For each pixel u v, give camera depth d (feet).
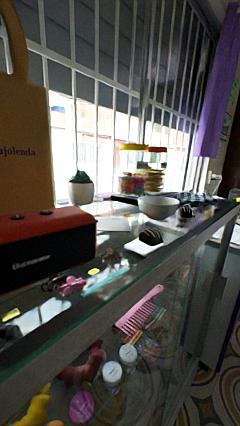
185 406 2.796
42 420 0.919
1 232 0.519
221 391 2.997
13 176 1.062
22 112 1.029
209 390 3.005
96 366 1.151
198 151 4.656
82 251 0.696
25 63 0.983
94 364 1.156
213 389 3.023
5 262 0.520
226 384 3.095
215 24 4.227
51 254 0.611
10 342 1.284
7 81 0.934
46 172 1.219
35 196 1.204
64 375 1.097
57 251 0.623
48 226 0.597
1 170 1.004
